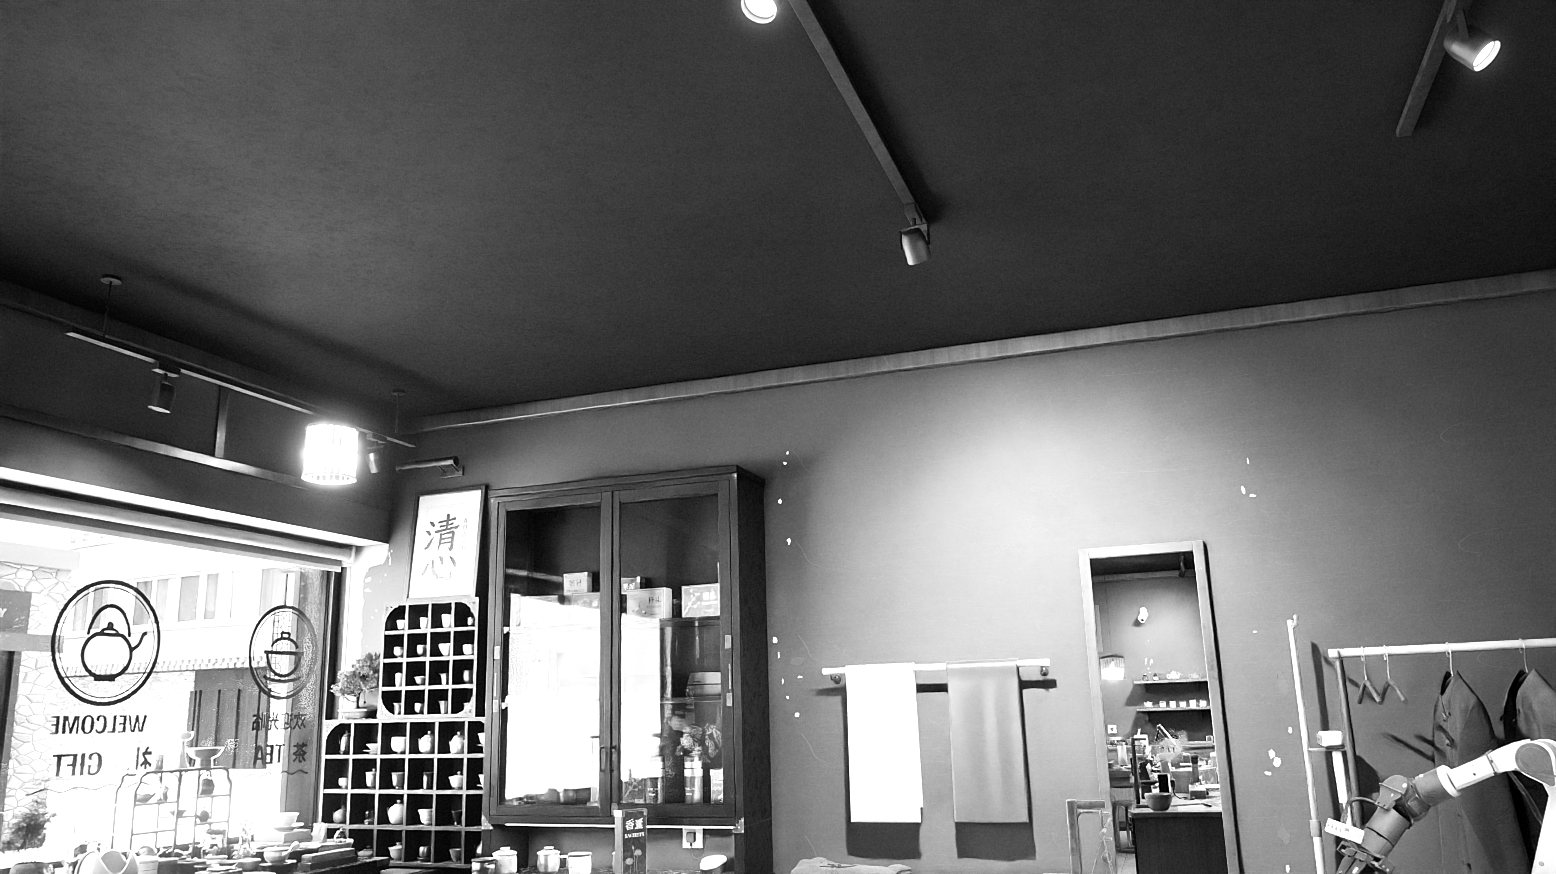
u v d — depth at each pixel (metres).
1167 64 2.425
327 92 2.437
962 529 4.194
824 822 4.127
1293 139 2.769
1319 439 3.841
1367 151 2.838
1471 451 3.671
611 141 2.694
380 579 5.035
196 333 3.928
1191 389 4.023
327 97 2.457
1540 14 2.258
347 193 2.915
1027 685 3.991
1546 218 3.271
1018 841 3.885
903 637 4.180
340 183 2.858
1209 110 2.622
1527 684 3.134
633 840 3.915
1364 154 2.854
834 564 4.332
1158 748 3.786
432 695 4.713
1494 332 3.725
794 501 4.445
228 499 4.205
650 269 3.488
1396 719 3.576
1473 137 2.774
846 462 4.407
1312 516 3.795
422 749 4.651
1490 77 2.496
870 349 4.340
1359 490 3.762
